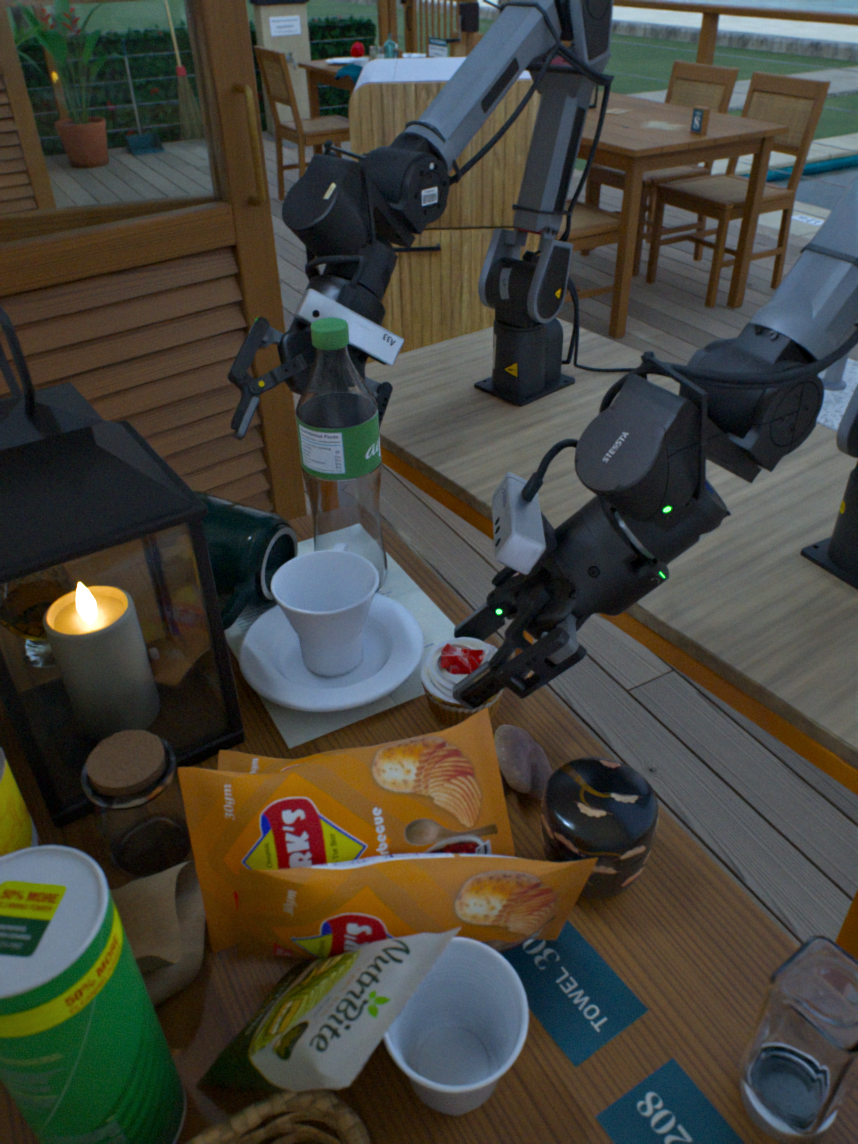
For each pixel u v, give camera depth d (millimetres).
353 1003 370
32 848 379
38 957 341
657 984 511
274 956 529
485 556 2520
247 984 516
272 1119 457
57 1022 347
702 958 523
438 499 958
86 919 354
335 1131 452
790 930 1576
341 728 679
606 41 907
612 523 587
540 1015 497
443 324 2741
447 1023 489
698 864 575
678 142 3424
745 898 554
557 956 525
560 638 577
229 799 496
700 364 578
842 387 3200
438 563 2497
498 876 448
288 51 7402
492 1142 446
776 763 1883
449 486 927
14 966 339
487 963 447
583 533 594
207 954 531
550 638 583
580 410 1048
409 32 7683
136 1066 397
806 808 1786
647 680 2097
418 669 730
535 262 1028
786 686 665
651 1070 473
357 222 771
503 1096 464
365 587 709
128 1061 391
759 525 842
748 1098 449
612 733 1961
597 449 544
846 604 743
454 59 2756
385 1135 450
